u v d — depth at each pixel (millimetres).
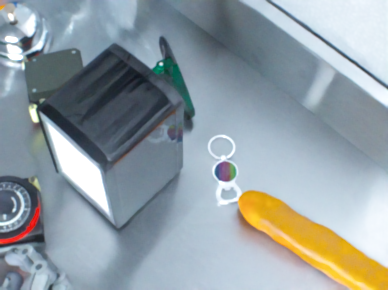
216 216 765
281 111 828
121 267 736
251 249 749
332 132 817
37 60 794
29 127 809
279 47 783
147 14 888
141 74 664
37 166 786
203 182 783
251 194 751
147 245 748
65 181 779
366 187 785
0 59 840
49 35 858
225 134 812
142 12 889
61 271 614
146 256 742
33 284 581
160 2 897
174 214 765
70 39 867
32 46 839
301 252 725
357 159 801
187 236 754
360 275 709
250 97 835
